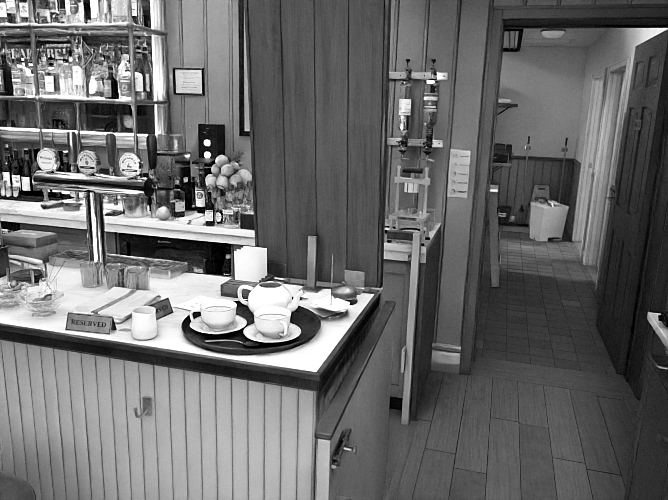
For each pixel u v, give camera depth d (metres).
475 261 3.516
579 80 8.304
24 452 1.632
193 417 1.443
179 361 1.340
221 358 1.315
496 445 2.918
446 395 3.414
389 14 1.577
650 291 3.348
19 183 3.976
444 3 3.278
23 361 1.556
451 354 3.685
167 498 1.521
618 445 2.953
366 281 1.836
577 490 2.588
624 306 3.717
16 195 3.867
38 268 1.915
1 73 3.710
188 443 1.465
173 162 3.474
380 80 1.631
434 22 3.313
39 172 1.869
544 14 3.133
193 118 3.845
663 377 1.996
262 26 1.674
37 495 1.650
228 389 1.398
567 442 2.965
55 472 1.611
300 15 1.635
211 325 1.438
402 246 2.935
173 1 3.711
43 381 1.558
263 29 1.676
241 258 1.764
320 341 1.430
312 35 1.643
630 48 5.153
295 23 1.646
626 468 2.761
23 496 1.294
